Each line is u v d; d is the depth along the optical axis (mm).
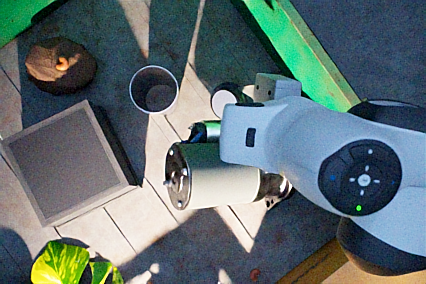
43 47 987
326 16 1642
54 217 952
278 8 824
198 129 959
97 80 1071
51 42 996
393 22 1648
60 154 951
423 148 417
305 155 401
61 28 1067
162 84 1069
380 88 1650
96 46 1070
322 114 427
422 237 462
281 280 1056
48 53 982
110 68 1071
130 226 1076
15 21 1007
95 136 952
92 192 953
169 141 1073
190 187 847
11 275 1070
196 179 850
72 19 1068
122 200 1075
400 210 447
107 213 1073
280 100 503
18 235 1070
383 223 456
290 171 431
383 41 1648
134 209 1076
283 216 1084
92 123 952
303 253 1086
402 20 1649
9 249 1070
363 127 392
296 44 861
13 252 1070
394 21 1648
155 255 1078
